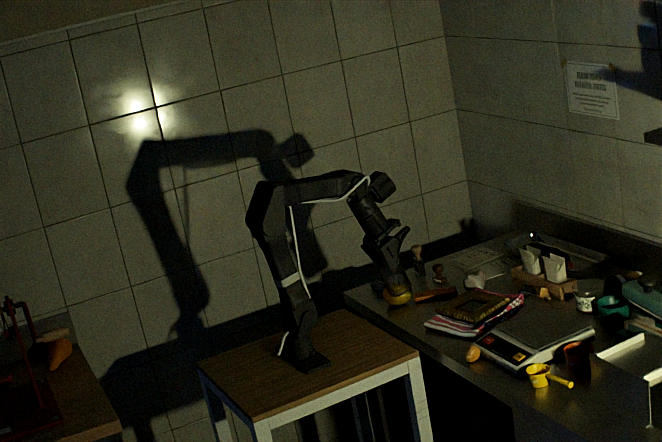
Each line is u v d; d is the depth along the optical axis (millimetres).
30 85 2507
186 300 2833
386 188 2360
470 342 2243
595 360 1852
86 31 2545
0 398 2372
